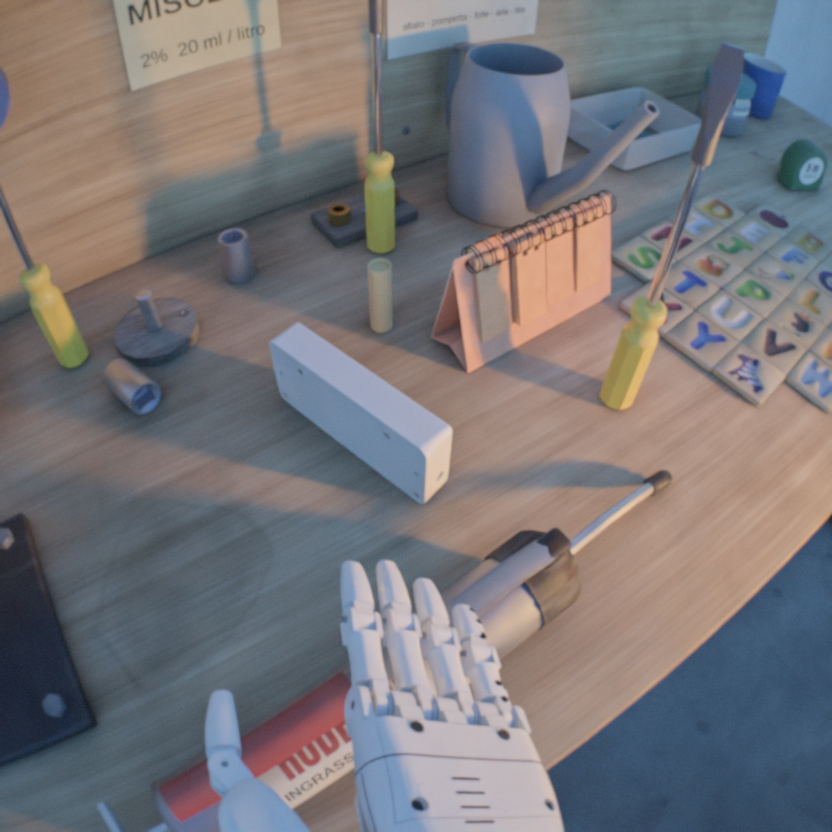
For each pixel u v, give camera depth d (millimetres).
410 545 437
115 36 456
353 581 286
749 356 552
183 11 475
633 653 388
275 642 390
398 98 674
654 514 455
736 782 1062
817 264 652
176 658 379
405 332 569
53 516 440
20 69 422
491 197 645
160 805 277
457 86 599
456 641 283
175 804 259
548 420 509
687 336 565
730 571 424
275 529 442
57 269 577
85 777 321
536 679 378
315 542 437
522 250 498
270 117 605
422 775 199
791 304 603
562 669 382
